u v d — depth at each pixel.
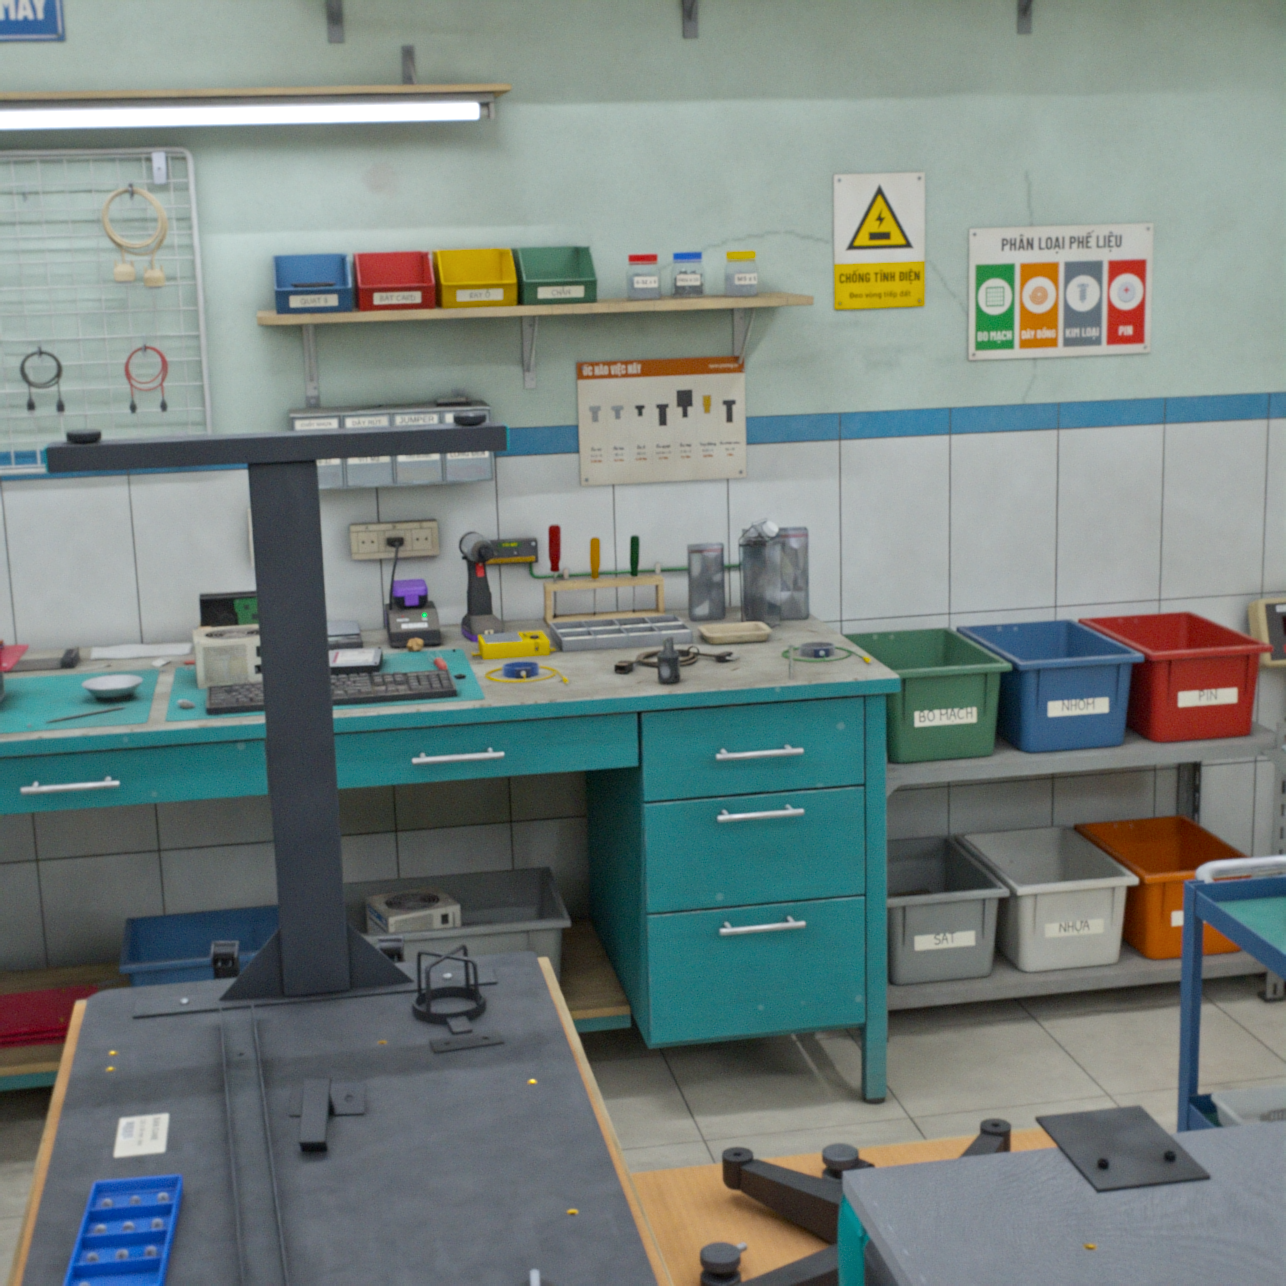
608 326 4.181
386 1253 1.833
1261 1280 1.503
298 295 3.828
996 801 4.563
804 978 3.756
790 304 3.999
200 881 4.260
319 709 2.371
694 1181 2.666
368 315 3.851
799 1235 2.518
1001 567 4.450
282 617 2.341
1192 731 4.167
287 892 2.409
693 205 4.163
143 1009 2.413
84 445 2.251
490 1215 1.898
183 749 3.454
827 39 4.144
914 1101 3.855
